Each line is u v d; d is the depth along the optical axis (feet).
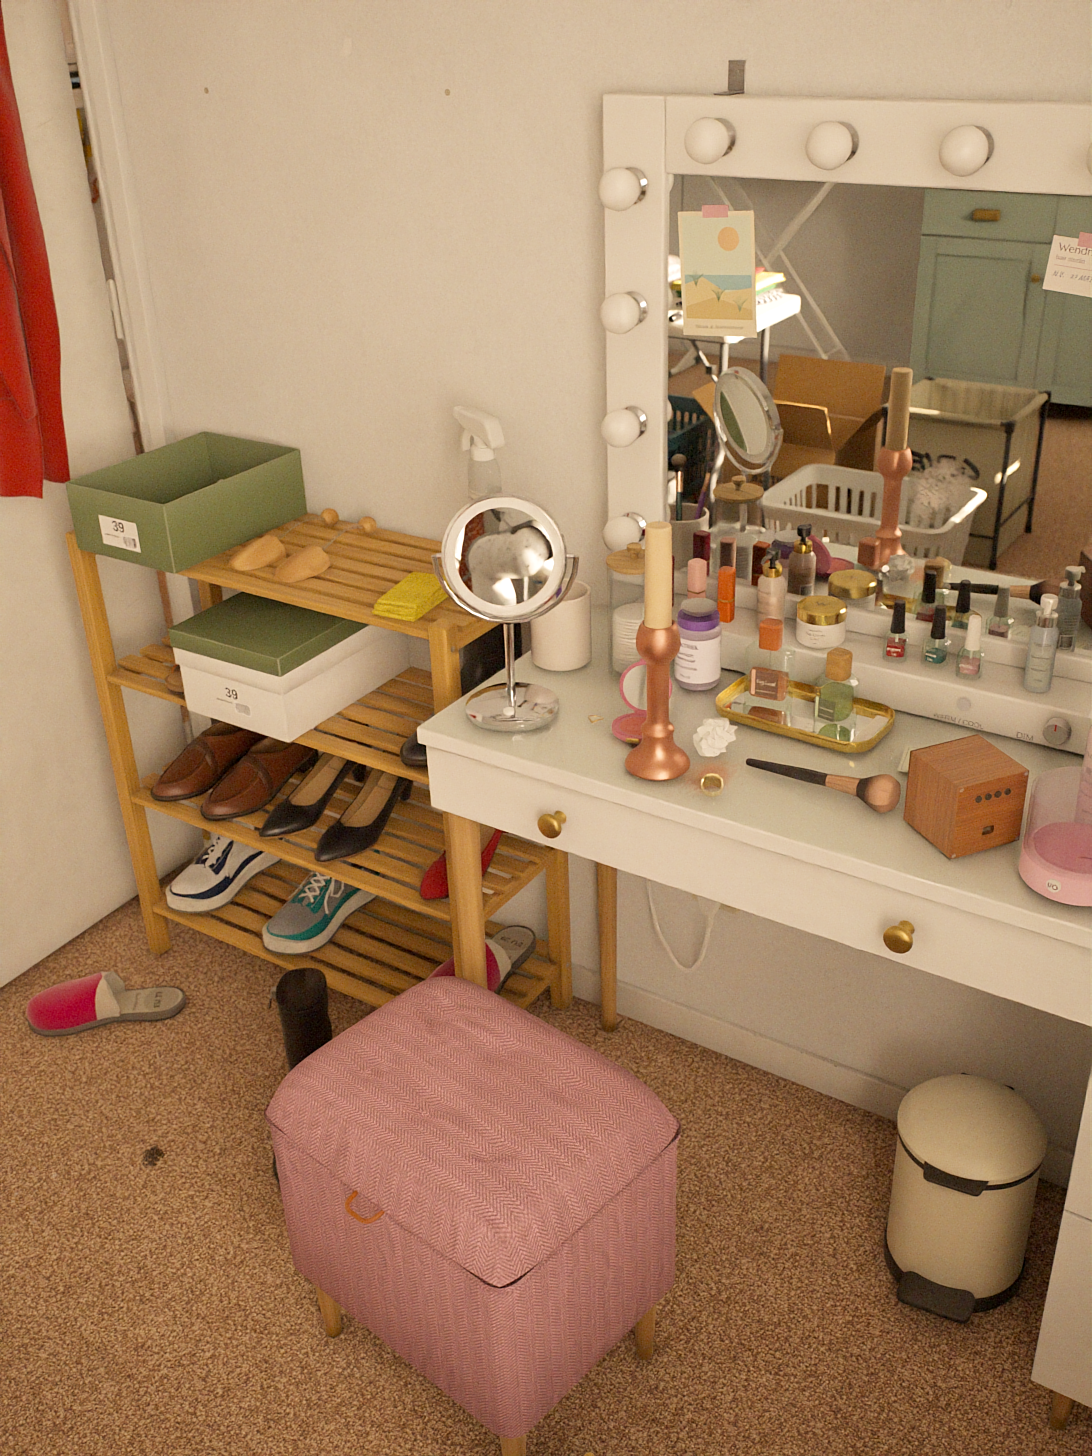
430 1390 5.917
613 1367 5.983
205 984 8.311
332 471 7.482
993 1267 6.041
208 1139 7.218
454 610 6.425
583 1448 5.665
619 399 6.113
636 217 5.714
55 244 7.443
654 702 5.214
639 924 7.630
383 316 6.866
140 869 8.279
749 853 5.125
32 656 7.939
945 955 4.838
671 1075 7.512
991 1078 6.764
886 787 4.981
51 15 7.113
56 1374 6.044
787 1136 7.102
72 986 8.008
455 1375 5.267
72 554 7.368
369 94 6.384
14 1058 7.803
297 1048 7.122
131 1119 7.361
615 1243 5.289
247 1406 5.880
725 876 5.233
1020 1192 5.871
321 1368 6.026
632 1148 5.215
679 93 5.593
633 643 5.956
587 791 5.383
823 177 5.235
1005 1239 5.977
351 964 7.845
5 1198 6.918
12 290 6.817
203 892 8.256
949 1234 5.972
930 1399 5.803
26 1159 7.139
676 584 6.353
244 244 7.162
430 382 6.876
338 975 7.765
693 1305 6.241
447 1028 5.634
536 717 5.672
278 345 7.320
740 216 5.498
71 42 15.236
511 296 6.416
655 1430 5.723
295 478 7.428
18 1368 6.076
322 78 6.487
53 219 7.398
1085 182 4.760
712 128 5.226
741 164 5.385
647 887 7.362
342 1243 5.506
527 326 6.436
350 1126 5.238
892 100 5.008
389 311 6.833
